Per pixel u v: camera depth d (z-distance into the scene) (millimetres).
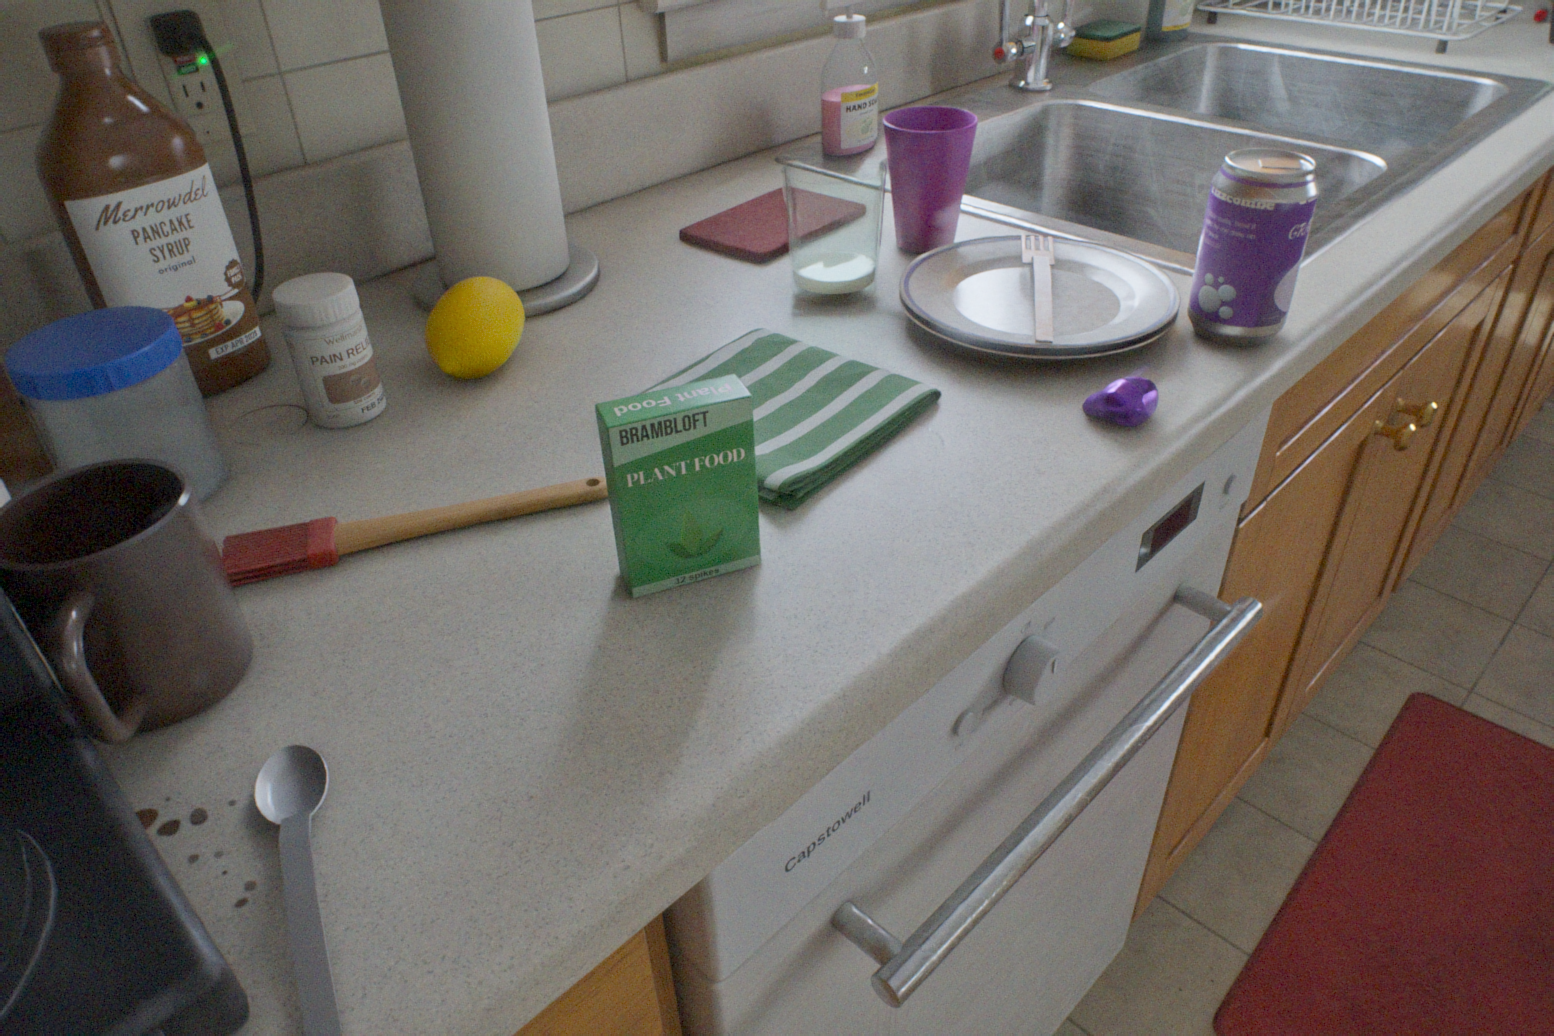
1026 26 1272
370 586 549
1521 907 1374
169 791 440
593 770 442
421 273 864
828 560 554
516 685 485
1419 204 952
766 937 554
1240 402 690
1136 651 828
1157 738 977
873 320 789
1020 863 636
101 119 622
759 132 1130
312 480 635
